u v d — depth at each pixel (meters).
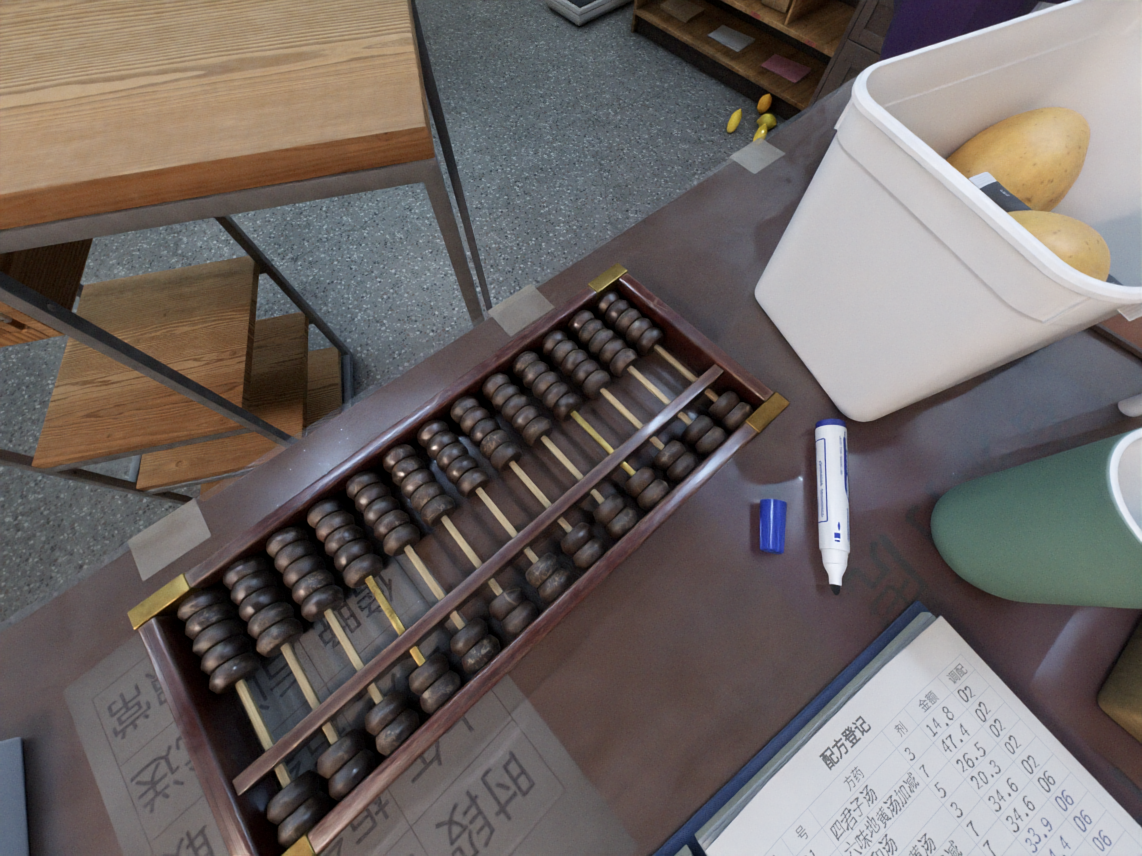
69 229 0.436
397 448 0.272
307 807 0.203
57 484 1.315
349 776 0.204
